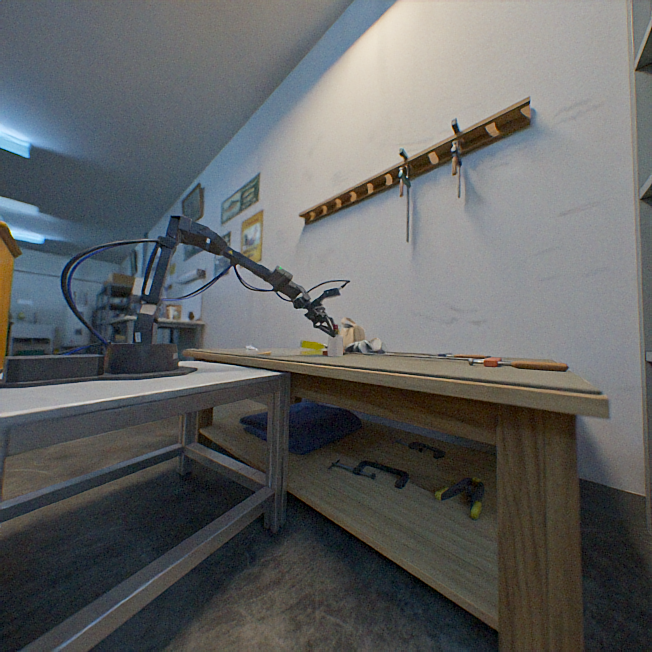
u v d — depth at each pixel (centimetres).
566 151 76.5
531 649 29.5
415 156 102.1
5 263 110.0
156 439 112.1
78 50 166.9
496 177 88.7
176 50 165.9
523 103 78.5
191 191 289.9
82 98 200.4
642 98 64.3
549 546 28.9
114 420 31.9
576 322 73.0
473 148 93.4
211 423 104.1
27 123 224.8
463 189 95.9
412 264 108.2
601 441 68.5
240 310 208.4
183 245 317.1
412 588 46.1
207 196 271.5
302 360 55.0
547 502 29.2
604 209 70.5
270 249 183.2
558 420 29.0
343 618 40.9
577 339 72.7
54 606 42.0
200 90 192.3
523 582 30.3
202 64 174.1
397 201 114.8
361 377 43.4
